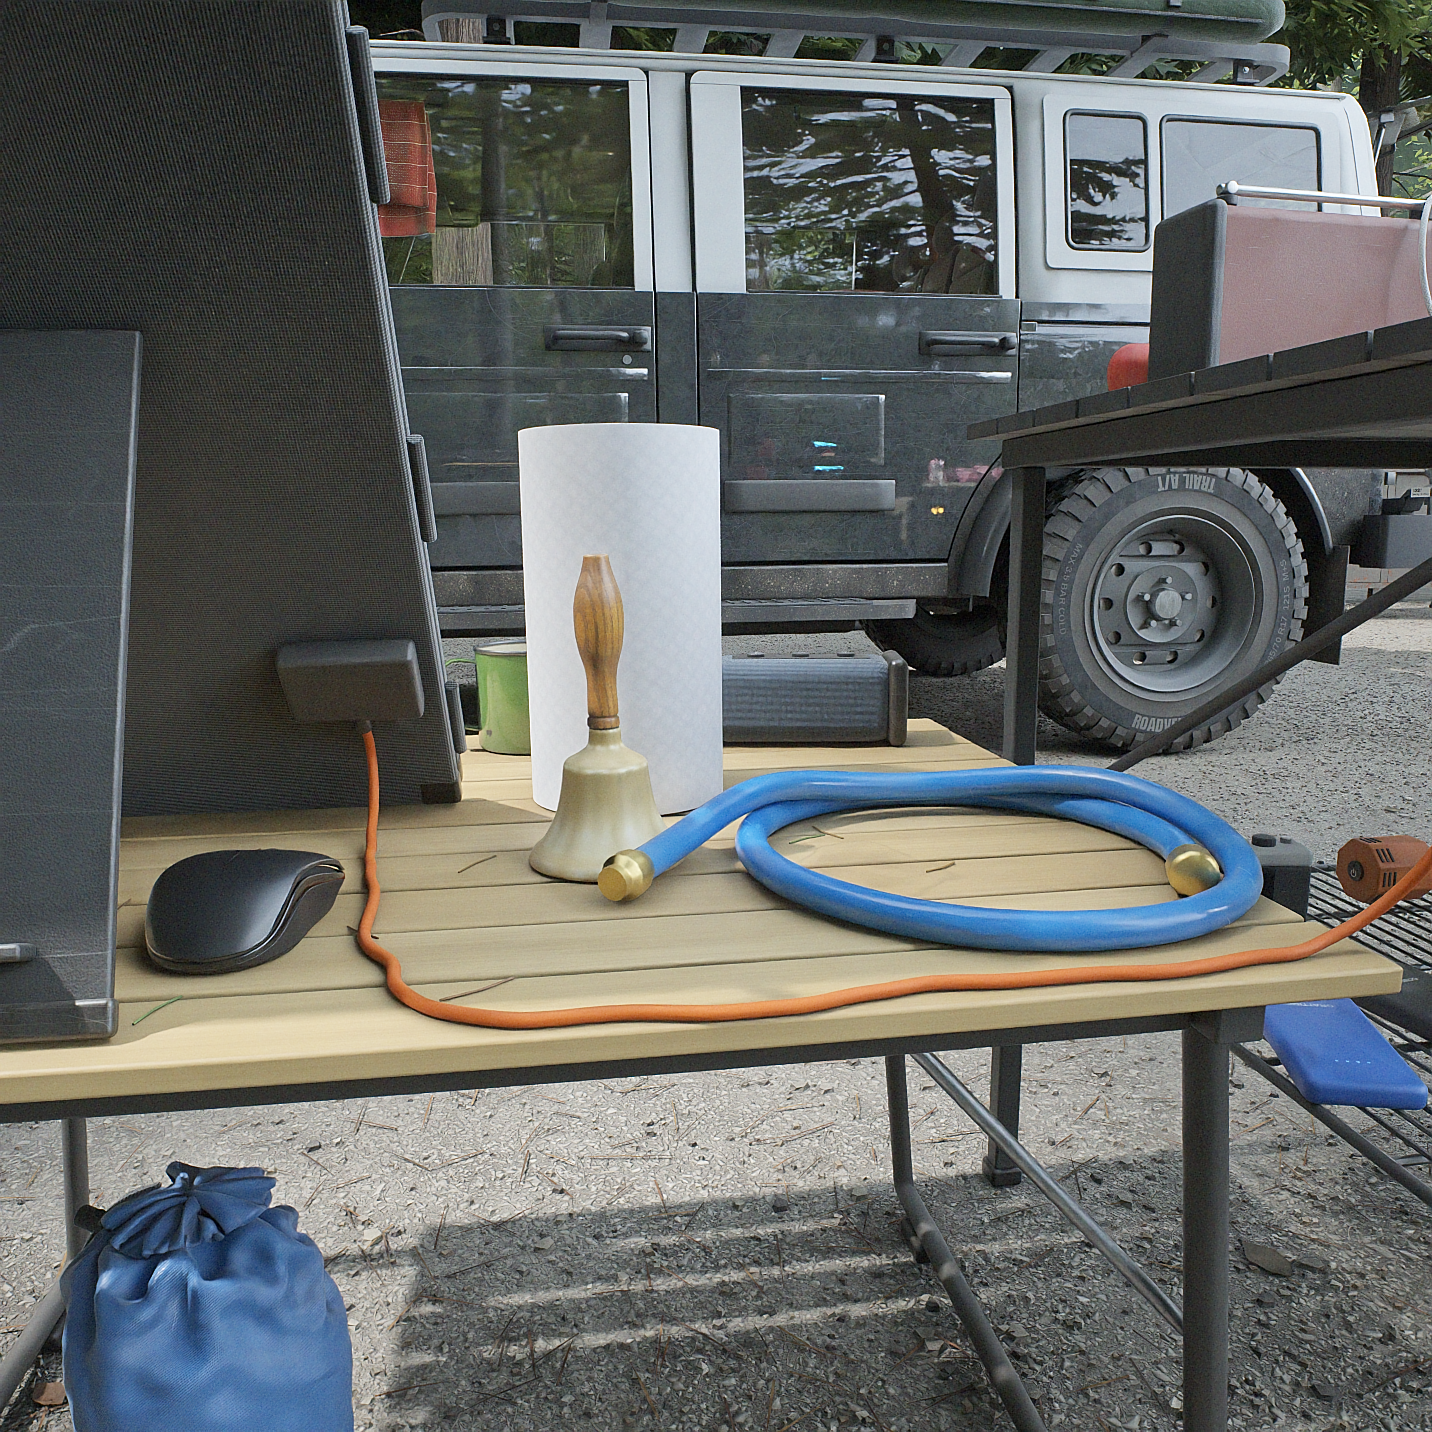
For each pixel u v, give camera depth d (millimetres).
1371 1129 1147
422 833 639
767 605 2733
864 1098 1230
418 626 577
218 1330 560
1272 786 2630
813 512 2857
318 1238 993
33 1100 362
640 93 2702
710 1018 392
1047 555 2821
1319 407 570
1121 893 522
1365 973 429
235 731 622
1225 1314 486
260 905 446
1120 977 421
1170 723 2941
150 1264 572
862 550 2893
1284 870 895
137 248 408
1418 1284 910
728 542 2839
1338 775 2724
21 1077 359
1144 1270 937
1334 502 3068
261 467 490
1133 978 422
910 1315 889
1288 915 490
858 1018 400
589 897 527
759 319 2753
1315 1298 897
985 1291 915
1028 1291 914
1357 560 3263
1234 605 2959
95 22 351
